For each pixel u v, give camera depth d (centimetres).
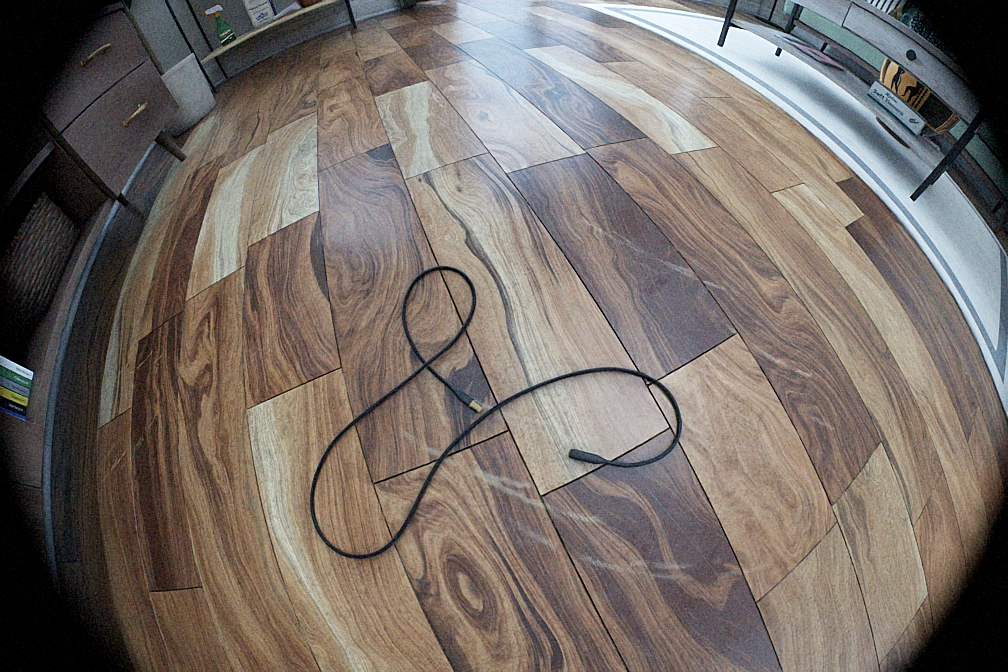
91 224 31.6
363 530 27.4
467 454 30.7
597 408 32.1
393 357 35.3
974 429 22.9
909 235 43.8
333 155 54.2
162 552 23.6
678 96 61.9
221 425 31.9
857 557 21.0
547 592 24.6
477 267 40.1
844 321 34.9
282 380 34.5
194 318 39.3
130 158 39.6
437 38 86.1
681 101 60.7
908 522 20.8
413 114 58.8
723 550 24.8
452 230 43.0
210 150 66.2
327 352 35.9
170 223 52.2
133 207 61.0
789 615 20.0
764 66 83.5
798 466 27.4
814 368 32.3
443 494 29.0
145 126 43.8
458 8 112.0
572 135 52.5
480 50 76.4
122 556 21.8
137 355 36.9
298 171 53.1
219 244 46.1
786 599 21.0
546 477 29.5
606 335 35.5
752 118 59.6
